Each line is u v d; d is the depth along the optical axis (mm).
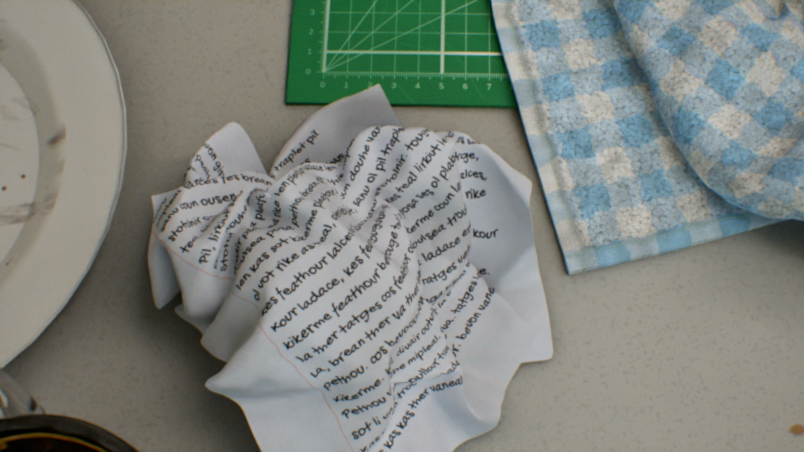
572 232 524
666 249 520
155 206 516
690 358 506
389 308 455
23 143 546
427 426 487
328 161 532
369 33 565
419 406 490
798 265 520
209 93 559
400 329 460
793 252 522
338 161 534
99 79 541
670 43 537
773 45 527
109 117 534
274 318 445
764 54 526
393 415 484
